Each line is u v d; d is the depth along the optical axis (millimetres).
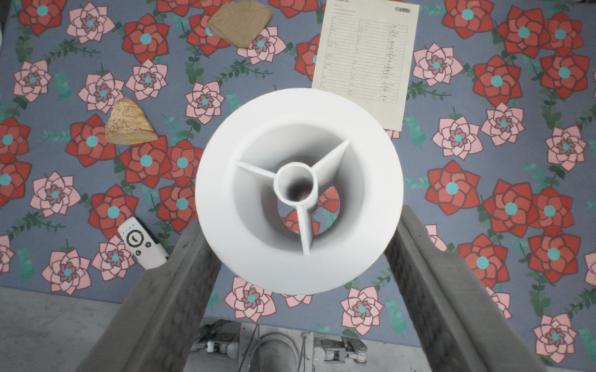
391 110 482
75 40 501
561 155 472
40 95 493
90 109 490
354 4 499
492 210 466
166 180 477
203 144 482
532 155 472
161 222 471
